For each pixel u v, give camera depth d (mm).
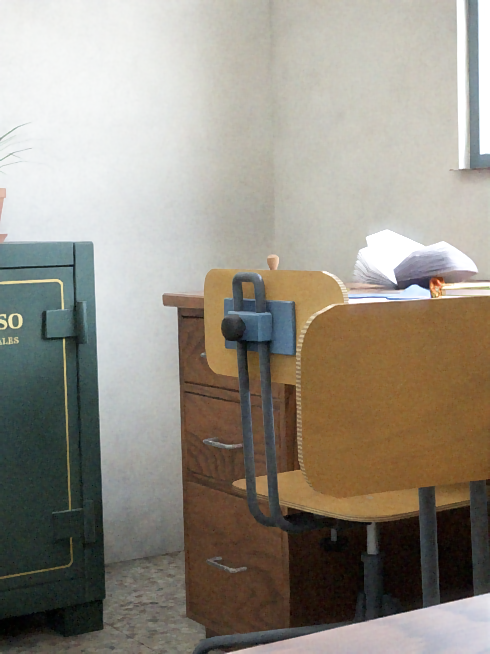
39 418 2747
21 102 3227
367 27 3228
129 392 3430
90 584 2832
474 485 1215
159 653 2700
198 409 2643
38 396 2743
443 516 2583
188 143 3482
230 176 3557
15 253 2698
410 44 3091
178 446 3518
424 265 2460
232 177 3561
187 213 3492
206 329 2117
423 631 543
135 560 3451
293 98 3525
